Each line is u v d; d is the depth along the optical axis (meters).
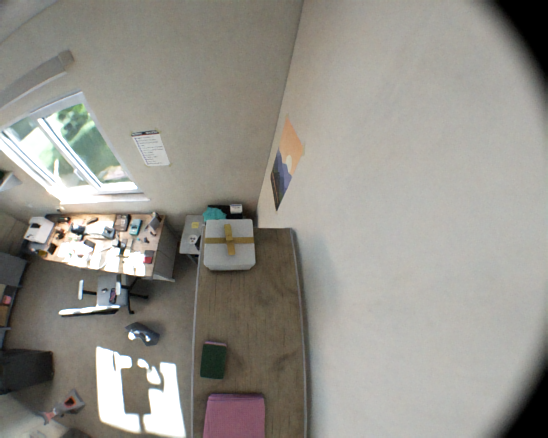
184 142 0.902
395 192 0.170
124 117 0.693
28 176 0.911
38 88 0.386
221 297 0.436
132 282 1.920
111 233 1.106
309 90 0.393
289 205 0.640
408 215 0.150
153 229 1.538
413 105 0.118
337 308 0.288
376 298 0.192
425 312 0.111
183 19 0.344
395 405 0.099
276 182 0.840
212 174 1.172
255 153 0.997
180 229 2.060
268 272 0.481
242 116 0.762
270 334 0.388
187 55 0.474
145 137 0.835
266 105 0.701
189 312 1.807
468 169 0.073
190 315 1.790
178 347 1.574
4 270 1.234
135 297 1.823
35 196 1.201
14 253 1.643
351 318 0.240
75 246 1.367
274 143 0.867
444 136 0.091
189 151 0.968
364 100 0.200
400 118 0.142
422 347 0.101
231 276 0.469
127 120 0.713
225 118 0.772
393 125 0.156
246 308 0.424
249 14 0.342
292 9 0.314
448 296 0.089
